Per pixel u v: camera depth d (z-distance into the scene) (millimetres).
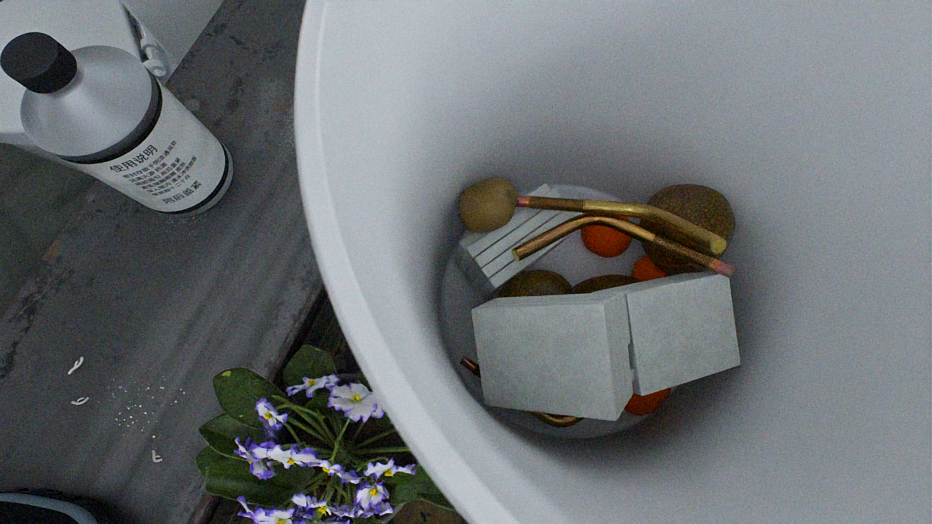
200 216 474
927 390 205
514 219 373
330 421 347
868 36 227
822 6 230
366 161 149
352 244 105
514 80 291
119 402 425
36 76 305
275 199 480
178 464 411
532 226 374
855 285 270
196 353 437
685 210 337
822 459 219
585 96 337
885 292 250
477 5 211
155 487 406
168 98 384
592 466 289
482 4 213
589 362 267
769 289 343
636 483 253
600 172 442
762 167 322
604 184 460
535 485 148
